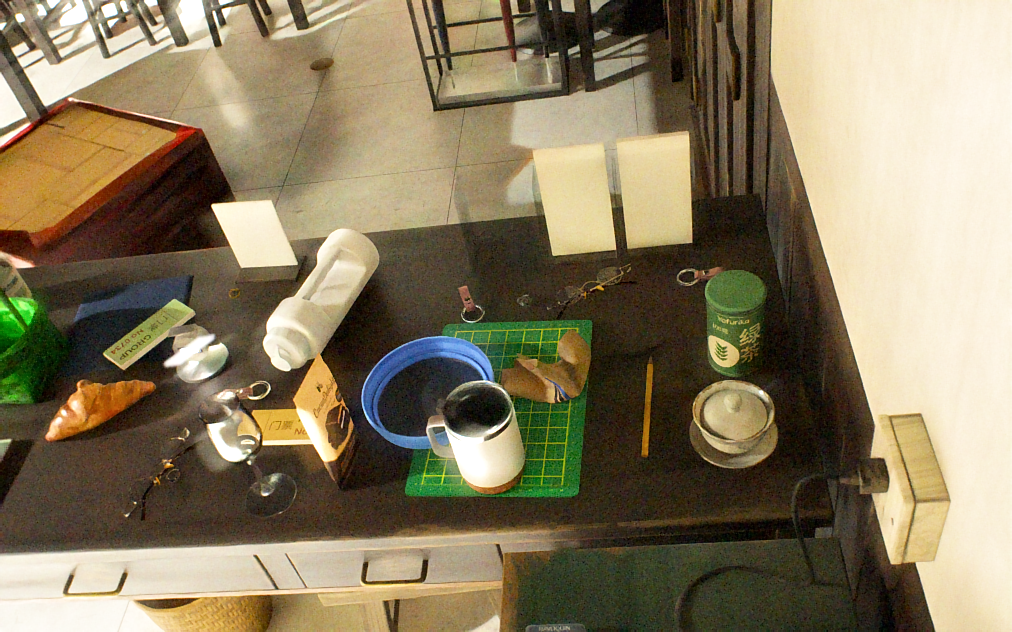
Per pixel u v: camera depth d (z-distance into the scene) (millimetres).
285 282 1511
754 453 1112
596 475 1139
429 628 1885
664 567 958
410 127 3277
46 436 1327
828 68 977
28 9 3981
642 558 970
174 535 1179
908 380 770
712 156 2481
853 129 889
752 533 1118
